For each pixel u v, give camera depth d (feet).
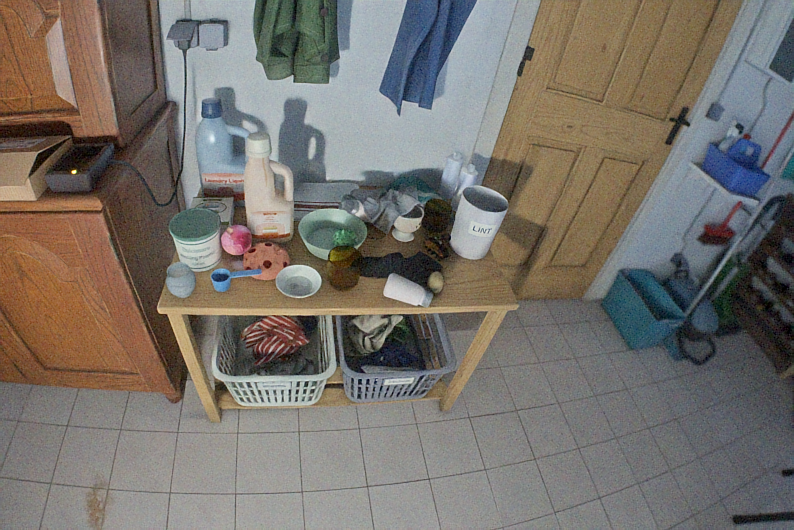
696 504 3.716
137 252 2.648
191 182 3.733
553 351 5.404
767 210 4.687
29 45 1.698
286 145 3.684
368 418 4.202
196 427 3.702
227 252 3.003
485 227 3.214
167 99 3.113
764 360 5.972
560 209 4.888
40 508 2.604
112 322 2.660
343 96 3.455
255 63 3.087
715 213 5.564
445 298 3.046
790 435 4.619
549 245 5.320
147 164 2.716
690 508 3.676
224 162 3.162
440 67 3.382
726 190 4.091
